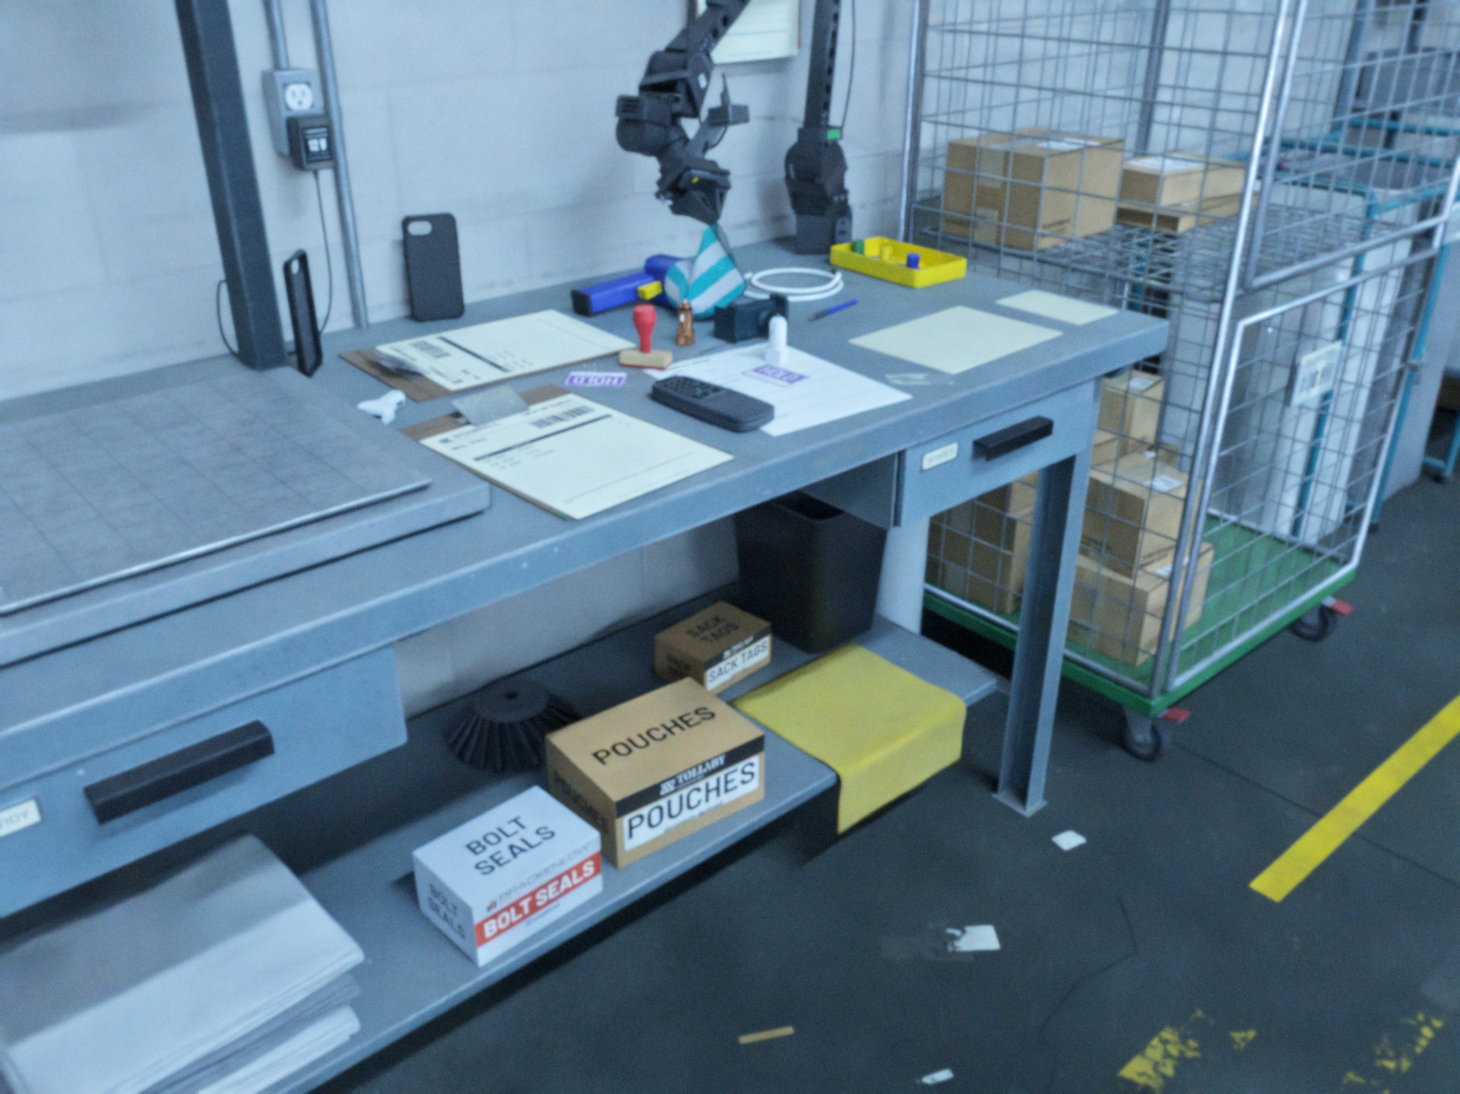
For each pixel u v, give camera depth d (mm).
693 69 1714
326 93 1622
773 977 1868
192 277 1604
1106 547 2312
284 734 1063
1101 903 2008
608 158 1962
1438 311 3222
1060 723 2454
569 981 1861
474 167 1814
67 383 1549
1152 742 2323
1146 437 2808
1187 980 1864
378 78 1675
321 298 1729
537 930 1623
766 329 1711
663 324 1785
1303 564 2691
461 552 1148
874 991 1844
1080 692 2552
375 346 1683
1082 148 2186
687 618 2344
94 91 1457
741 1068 1721
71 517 1106
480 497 1202
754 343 1706
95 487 1163
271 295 1467
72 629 985
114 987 1391
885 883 2049
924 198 2354
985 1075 1711
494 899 1546
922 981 1861
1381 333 2974
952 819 2194
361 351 1664
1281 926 1963
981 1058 1736
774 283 1982
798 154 2064
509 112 1820
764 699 2101
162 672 967
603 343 1693
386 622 1083
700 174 1711
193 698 987
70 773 949
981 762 2341
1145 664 2333
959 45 2404
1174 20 2848
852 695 2112
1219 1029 1782
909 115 2242
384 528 1142
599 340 1705
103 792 954
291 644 1028
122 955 1435
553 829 1653
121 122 1488
